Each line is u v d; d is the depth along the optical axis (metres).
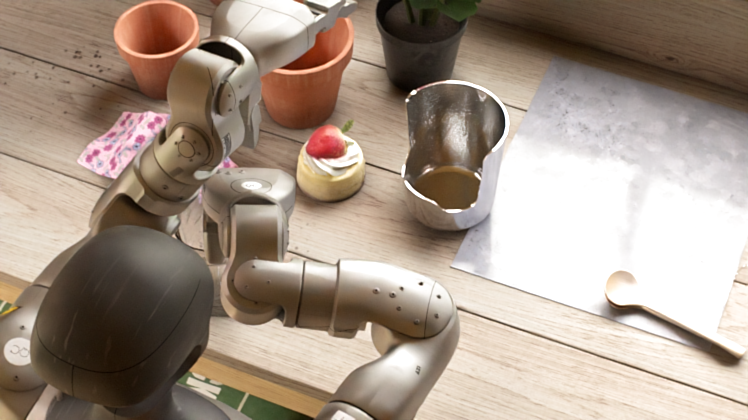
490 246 1.599
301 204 1.638
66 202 1.639
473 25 1.825
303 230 1.614
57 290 1.010
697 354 1.509
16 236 1.607
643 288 1.563
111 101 1.740
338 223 1.621
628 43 1.770
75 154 1.685
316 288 1.215
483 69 1.775
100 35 1.813
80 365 0.988
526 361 1.504
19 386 1.177
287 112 1.682
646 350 1.513
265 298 1.210
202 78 1.176
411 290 1.223
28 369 1.183
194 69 1.181
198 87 1.176
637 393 1.479
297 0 1.684
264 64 1.230
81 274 1.009
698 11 1.688
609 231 1.613
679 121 1.720
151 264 1.019
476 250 1.595
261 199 1.284
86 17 1.834
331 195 1.629
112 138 1.690
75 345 0.987
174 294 1.016
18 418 1.171
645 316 1.539
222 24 1.236
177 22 1.727
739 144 1.697
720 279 1.570
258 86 1.271
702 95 1.749
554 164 1.676
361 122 1.718
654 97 1.745
